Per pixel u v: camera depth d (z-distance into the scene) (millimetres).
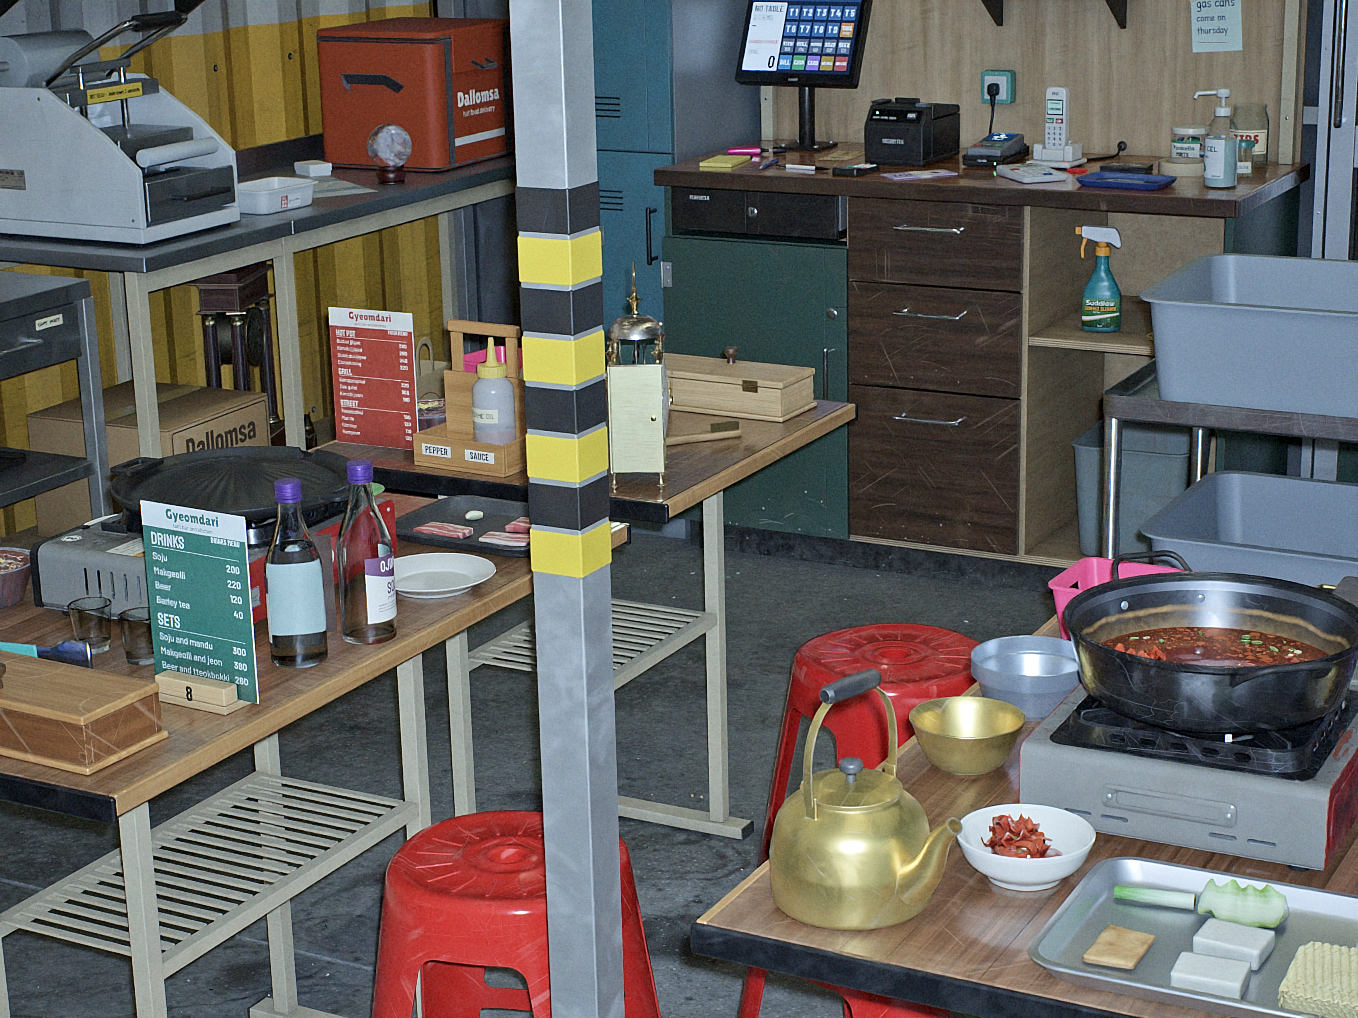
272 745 3352
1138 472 5112
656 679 4834
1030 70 5492
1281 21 5198
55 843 4124
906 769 2417
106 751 2475
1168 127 5374
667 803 4228
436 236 6355
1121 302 5448
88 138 4644
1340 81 5086
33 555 2922
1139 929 2055
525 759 4441
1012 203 5015
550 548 2455
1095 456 5144
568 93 2321
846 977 2031
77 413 4953
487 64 5606
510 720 4634
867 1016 2699
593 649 2485
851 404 3902
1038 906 2110
